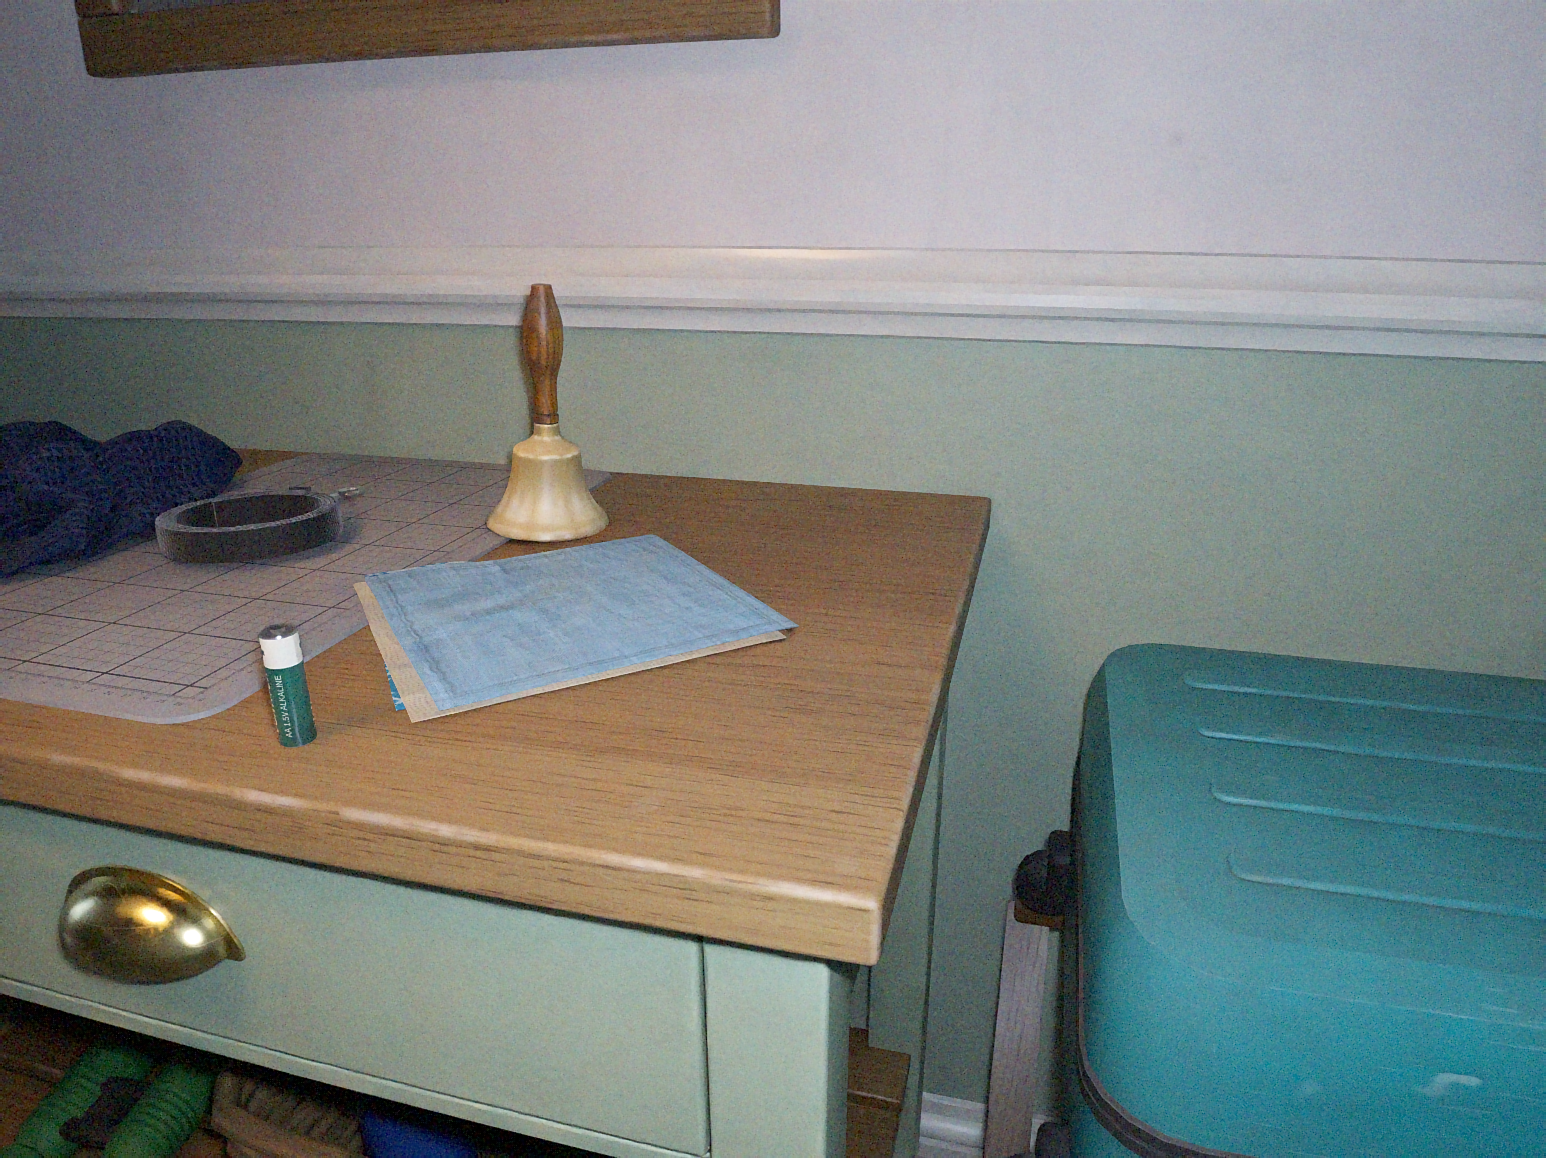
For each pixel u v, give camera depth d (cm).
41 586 57.5
